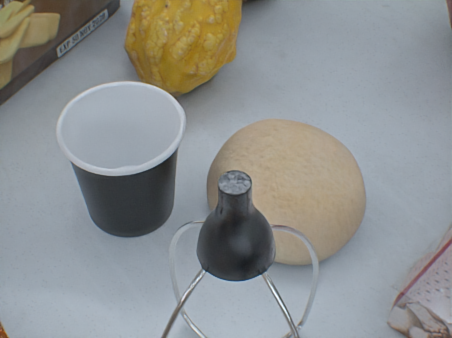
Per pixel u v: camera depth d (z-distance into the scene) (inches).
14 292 19.24
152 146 20.61
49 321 18.78
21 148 21.81
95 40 24.18
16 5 21.57
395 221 20.23
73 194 20.89
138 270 19.55
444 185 20.85
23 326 18.71
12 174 21.31
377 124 22.08
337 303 18.93
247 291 19.17
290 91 22.83
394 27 24.28
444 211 20.38
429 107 22.41
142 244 19.98
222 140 21.84
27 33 22.29
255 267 14.69
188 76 21.72
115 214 19.44
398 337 18.39
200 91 22.89
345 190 19.15
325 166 19.15
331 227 19.02
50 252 19.88
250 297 19.07
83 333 18.59
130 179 18.52
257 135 19.55
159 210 19.76
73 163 18.83
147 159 20.92
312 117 22.26
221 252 14.54
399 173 21.10
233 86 22.98
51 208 20.65
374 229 20.11
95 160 20.59
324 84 22.97
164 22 21.08
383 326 18.56
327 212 18.89
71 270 19.58
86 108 19.73
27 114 22.52
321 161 19.17
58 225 20.34
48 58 23.37
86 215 20.51
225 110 22.46
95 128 20.16
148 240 20.04
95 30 24.43
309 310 18.17
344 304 18.91
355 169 19.60
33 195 20.90
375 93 22.74
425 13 24.63
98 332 18.60
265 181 18.91
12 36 21.90
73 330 18.64
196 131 22.04
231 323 18.69
